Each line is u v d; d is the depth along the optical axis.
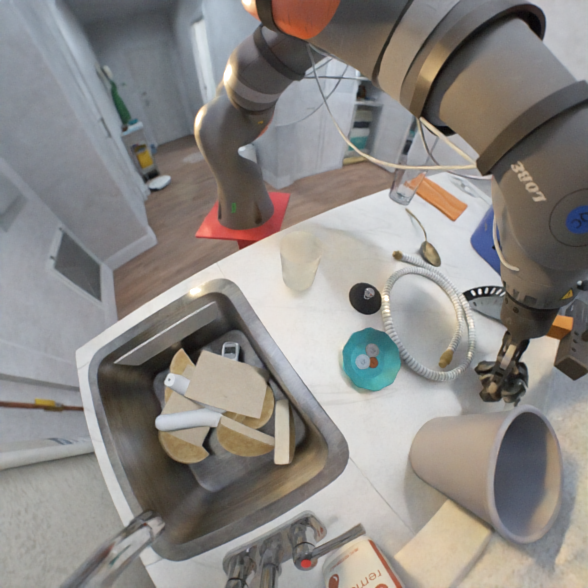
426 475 0.169
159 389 0.422
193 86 2.221
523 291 0.132
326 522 0.174
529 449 0.109
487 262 0.416
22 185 0.530
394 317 0.335
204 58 1.675
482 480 0.091
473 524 0.110
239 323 0.458
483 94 0.065
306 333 0.319
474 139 0.092
